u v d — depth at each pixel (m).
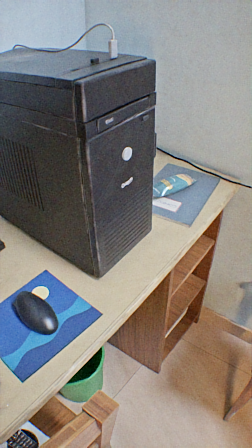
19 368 0.510
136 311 1.059
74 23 0.944
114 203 0.590
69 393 1.055
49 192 0.601
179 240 0.759
